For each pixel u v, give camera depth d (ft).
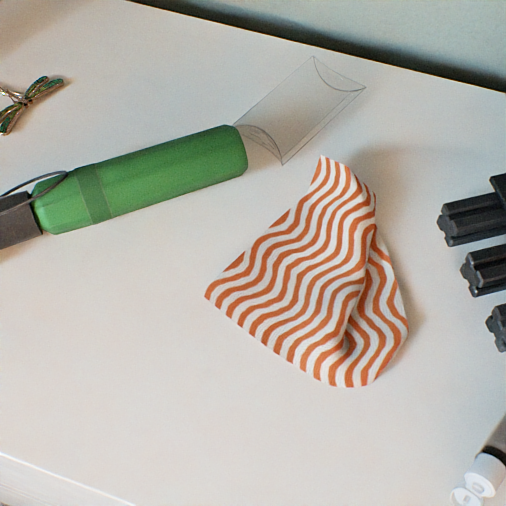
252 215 2.107
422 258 2.025
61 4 2.607
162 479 1.704
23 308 1.948
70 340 1.897
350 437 1.755
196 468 1.717
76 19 2.564
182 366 1.856
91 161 2.218
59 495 2.058
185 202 2.133
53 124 2.300
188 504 1.673
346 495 1.682
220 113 2.321
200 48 2.481
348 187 2.040
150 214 2.111
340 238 2.006
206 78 2.405
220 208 2.121
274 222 2.085
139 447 1.745
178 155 2.008
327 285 1.947
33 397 1.814
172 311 1.941
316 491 1.687
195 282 1.988
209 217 2.104
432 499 1.676
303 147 2.243
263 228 2.083
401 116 2.309
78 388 1.826
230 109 2.330
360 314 1.926
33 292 1.975
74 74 2.418
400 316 1.900
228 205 2.127
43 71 2.426
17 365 1.860
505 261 1.923
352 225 1.998
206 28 2.535
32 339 1.899
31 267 2.017
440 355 1.868
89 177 1.968
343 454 1.733
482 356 1.866
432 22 2.432
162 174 1.995
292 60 2.447
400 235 2.067
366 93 2.364
